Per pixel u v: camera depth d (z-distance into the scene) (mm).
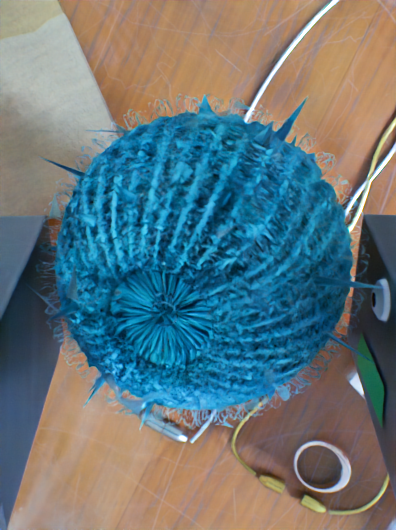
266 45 240
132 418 266
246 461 263
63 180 251
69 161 250
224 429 262
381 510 259
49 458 273
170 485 268
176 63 245
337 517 262
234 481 265
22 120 249
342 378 254
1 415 84
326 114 241
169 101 247
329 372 254
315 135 242
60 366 267
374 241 101
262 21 239
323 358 254
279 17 238
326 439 258
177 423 264
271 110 243
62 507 275
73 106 247
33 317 99
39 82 247
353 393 254
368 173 242
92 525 275
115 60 247
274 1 238
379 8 234
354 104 239
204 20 241
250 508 266
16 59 246
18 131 250
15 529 279
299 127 243
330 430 257
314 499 258
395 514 259
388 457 94
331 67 239
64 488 274
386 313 93
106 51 247
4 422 85
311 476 261
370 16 235
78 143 249
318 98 241
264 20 239
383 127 239
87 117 247
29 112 249
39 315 103
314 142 243
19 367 92
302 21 238
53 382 268
